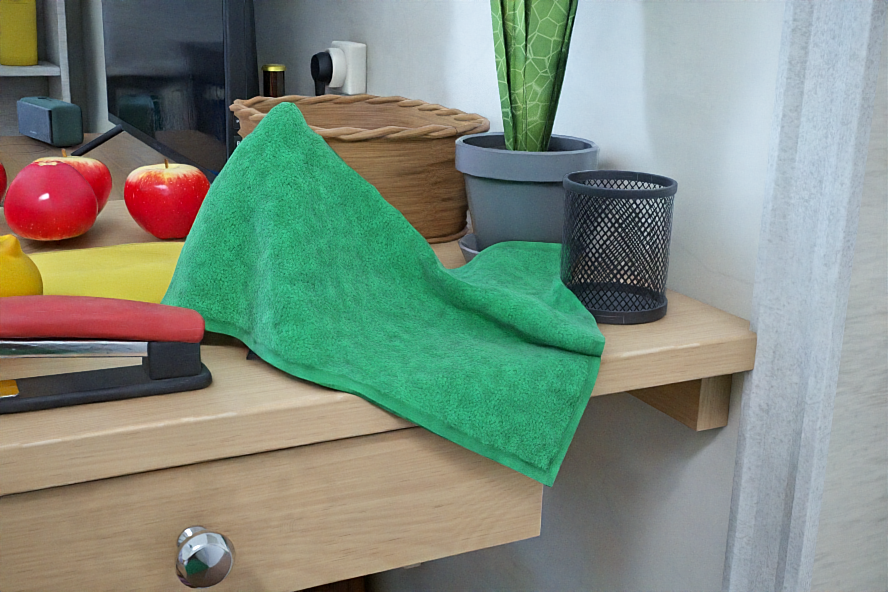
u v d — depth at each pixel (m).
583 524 1.065
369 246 0.747
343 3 1.452
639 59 0.918
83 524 0.618
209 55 1.379
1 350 0.617
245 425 0.638
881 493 0.814
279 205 0.708
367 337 0.705
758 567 0.837
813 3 0.733
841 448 0.782
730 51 0.823
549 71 0.911
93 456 0.602
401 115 1.208
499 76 0.928
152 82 1.656
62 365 0.697
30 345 0.623
